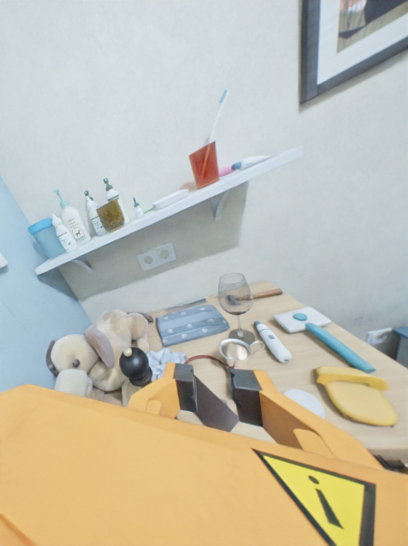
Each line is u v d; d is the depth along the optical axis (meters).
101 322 0.688
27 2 0.449
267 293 0.619
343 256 0.635
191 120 0.515
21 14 0.460
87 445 0.052
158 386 0.082
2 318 0.474
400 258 0.614
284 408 0.060
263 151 0.527
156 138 0.545
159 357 0.601
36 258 0.695
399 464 0.653
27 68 0.508
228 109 0.494
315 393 0.366
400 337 0.758
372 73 0.431
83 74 0.499
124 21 0.443
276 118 0.490
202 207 0.620
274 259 0.672
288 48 0.429
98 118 0.541
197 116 0.509
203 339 0.597
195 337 0.602
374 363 0.366
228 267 0.711
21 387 0.088
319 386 0.373
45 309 0.645
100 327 0.669
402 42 0.392
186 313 0.704
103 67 0.487
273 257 0.669
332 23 0.398
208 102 0.492
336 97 0.457
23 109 0.555
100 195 0.645
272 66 0.446
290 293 0.728
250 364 0.467
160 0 0.421
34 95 0.535
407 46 0.393
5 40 0.487
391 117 0.461
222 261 0.702
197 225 0.650
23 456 0.053
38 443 0.056
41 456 0.052
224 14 0.418
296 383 0.393
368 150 0.496
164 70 0.474
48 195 0.669
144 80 0.488
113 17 0.442
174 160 0.566
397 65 0.420
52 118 0.556
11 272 0.555
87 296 0.876
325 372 0.347
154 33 0.446
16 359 0.472
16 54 0.497
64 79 0.509
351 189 0.542
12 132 0.588
